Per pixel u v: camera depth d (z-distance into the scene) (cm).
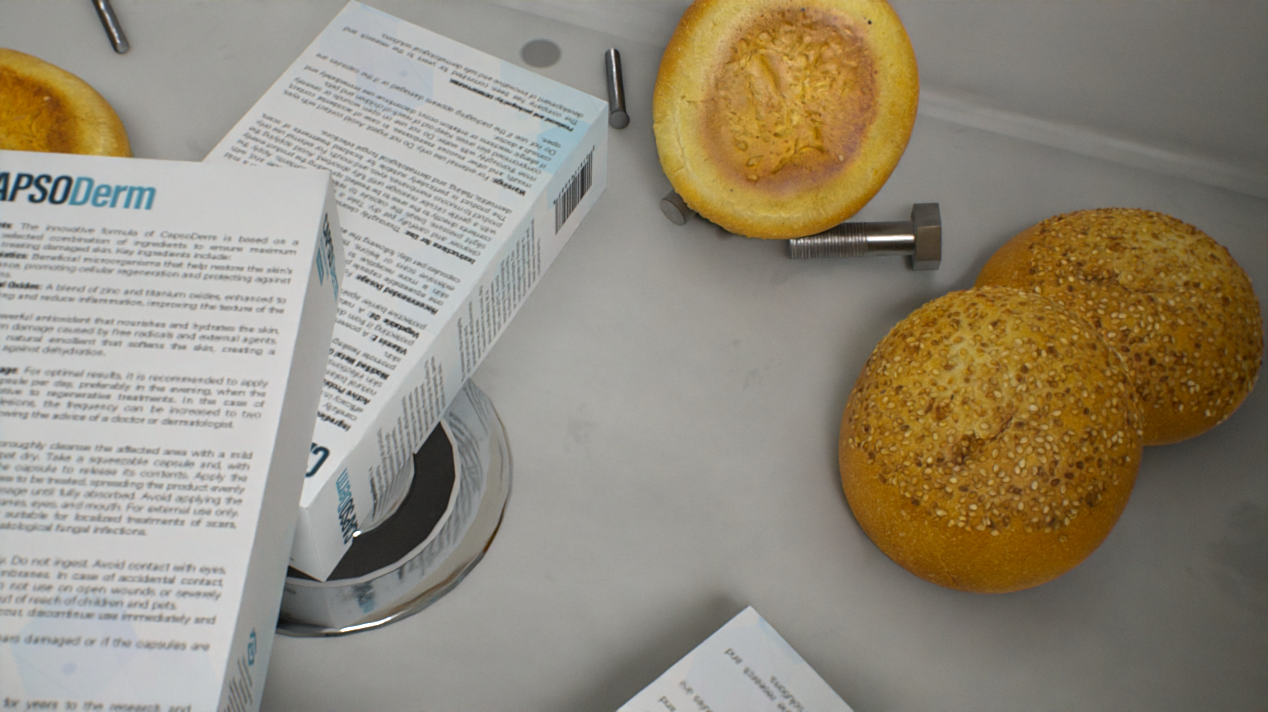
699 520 42.4
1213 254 44.0
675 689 35.8
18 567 33.3
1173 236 44.1
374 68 46.8
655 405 44.5
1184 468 43.8
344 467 39.3
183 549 33.6
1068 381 39.3
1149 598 41.5
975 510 39.1
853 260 47.7
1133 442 39.6
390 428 41.0
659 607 40.9
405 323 41.5
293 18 53.0
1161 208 49.2
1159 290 42.7
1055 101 50.3
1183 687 40.1
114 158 39.9
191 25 52.6
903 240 46.7
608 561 41.6
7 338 36.6
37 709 31.5
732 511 42.6
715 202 45.2
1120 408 39.6
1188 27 47.1
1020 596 41.4
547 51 52.5
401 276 42.4
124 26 52.5
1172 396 42.2
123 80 51.1
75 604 32.8
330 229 40.2
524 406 44.3
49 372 36.1
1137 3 47.1
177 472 34.7
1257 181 49.7
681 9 52.4
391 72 46.8
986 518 39.0
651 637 40.4
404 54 47.2
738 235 48.1
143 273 37.8
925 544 39.9
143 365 36.3
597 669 39.8
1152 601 41.4
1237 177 49.8
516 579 41.2
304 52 47.1
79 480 34.5
